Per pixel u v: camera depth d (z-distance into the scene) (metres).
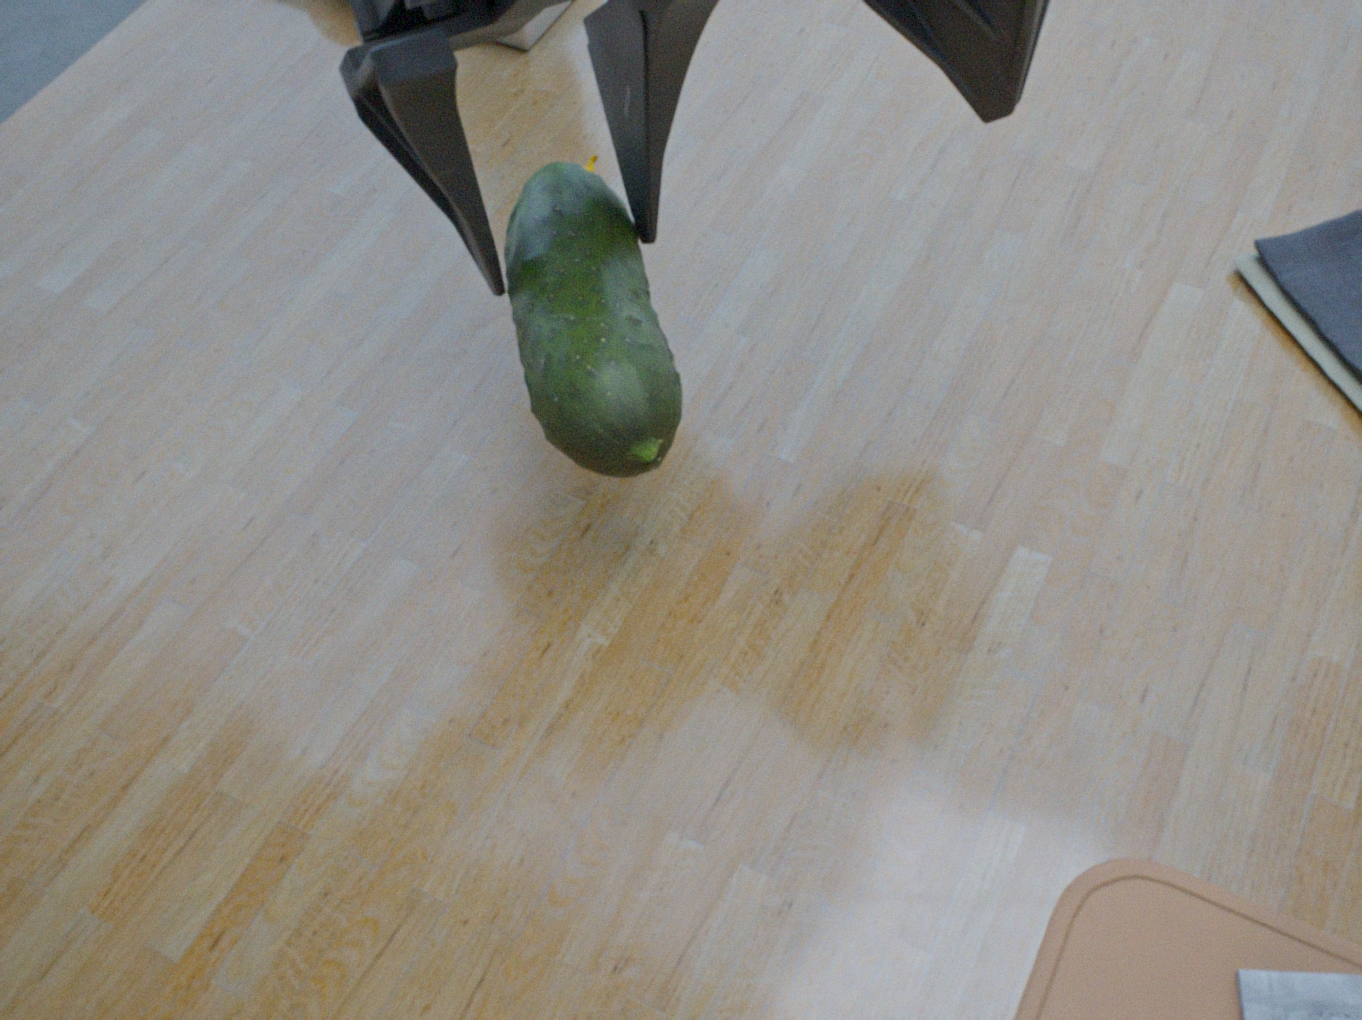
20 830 0.442
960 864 0.425
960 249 0.579
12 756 0.457
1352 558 0.484
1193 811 0.433
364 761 0.451
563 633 0.477
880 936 0.413
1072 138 0.616
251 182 0.616
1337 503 0.498
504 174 0.615
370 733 0.457
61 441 0.534
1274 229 0.579
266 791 0.447
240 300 0.574
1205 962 0.404
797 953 0.411
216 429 0.535
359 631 0.480
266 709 0.464
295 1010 0.406
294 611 0.486
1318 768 0.440
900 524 0.499
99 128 0.640
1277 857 0.423
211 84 0.656
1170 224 0.583
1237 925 0.410
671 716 0.457
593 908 0.421
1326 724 0.448
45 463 0.528
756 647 0.471
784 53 0.657
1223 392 0.529
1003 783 0.440
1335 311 0.537
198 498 0.516
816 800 0.438
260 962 0.415
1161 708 0.453
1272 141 0.610
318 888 0.427
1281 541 0.489
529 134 0.629
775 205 0.598
